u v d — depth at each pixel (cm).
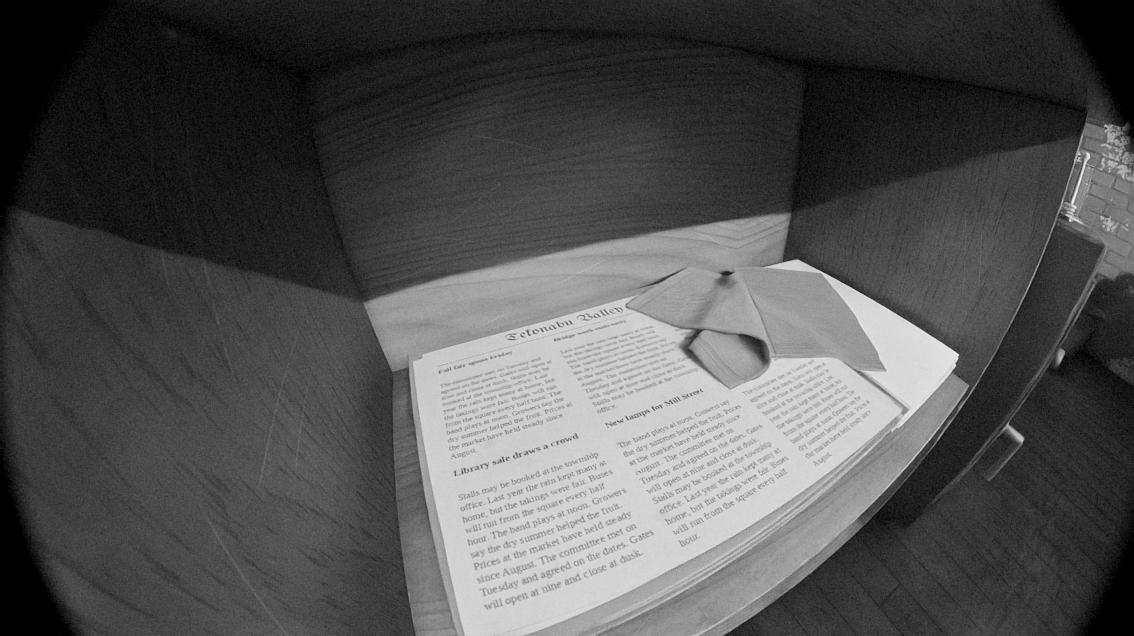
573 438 28.5
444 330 45.3
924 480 49.3
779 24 23.3
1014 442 37.4
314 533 14.3
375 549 20.7
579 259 47.5
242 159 14.4
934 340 36.4
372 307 39.8
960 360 34.2
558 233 44.5
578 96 36.0
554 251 45.6
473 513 23.2
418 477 31.6
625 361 35.9
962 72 19.1
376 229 35.5
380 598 17.8
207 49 9.4
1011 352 31.7
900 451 28.2
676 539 20.8
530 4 21.2
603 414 30.4
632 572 19.3
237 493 9.8
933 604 43.0
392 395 41.3
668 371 34.2
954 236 31.4
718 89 40.9
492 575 19.5
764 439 26.5
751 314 37.9
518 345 39.2
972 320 31.6
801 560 22.2
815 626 48.5
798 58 37.7
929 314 37.9
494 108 33.6
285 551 11.3
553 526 22.3
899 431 30.2
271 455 13.2
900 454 27.9
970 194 27.5
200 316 10.2
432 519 23.0
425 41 26.9
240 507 9.6
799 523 24.8
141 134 6.3
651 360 35.7
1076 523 38.2
